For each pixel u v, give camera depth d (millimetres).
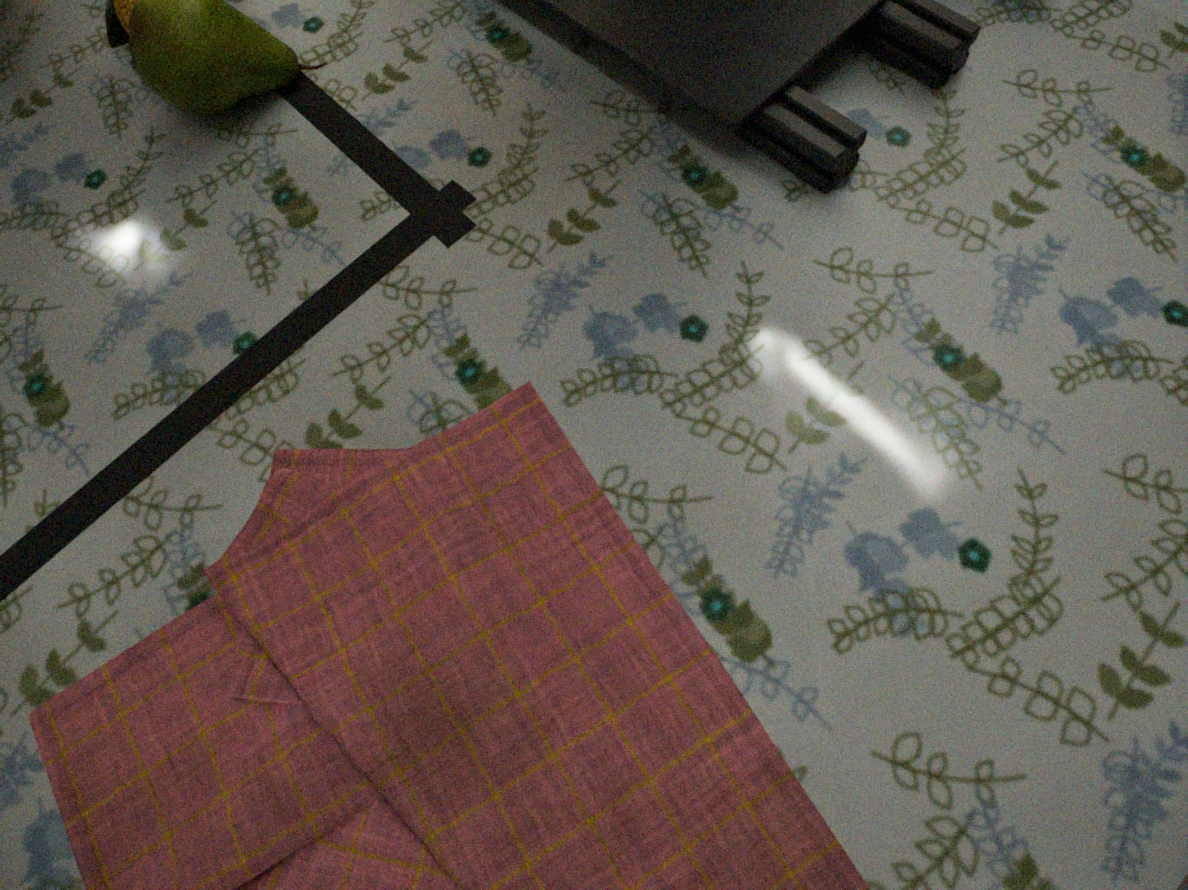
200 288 448
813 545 363
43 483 407
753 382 398
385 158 474
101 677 364
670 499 377
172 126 499
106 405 422
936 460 375
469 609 350
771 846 316
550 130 472
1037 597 347
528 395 403
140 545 389
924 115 455
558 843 316
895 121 455
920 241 422
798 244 427
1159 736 321
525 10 514
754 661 346
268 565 374
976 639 342
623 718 340
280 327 432
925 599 350
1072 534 356
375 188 466
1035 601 346
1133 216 418
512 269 436
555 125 474
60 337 442
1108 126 442
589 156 462
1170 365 384
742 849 317
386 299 434
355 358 421
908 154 445
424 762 334
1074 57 464
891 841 315
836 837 317
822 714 335
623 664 348
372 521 376
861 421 385
